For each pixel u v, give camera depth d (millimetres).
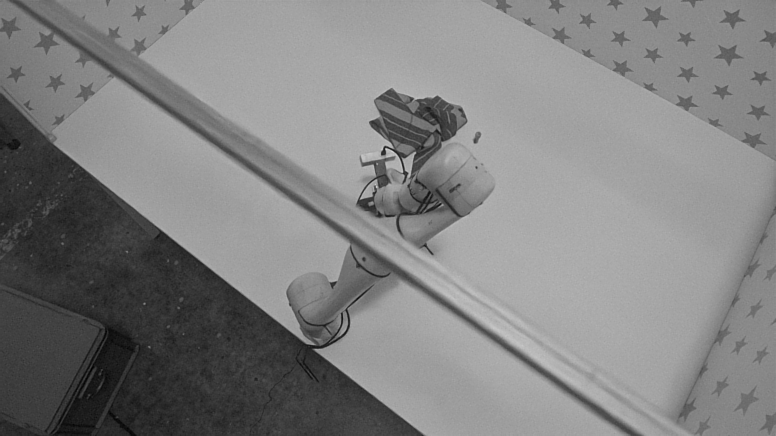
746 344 1195
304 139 1592
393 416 2033
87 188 2420
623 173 1555
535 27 1775
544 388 1305
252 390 2066
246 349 2131
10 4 1281
